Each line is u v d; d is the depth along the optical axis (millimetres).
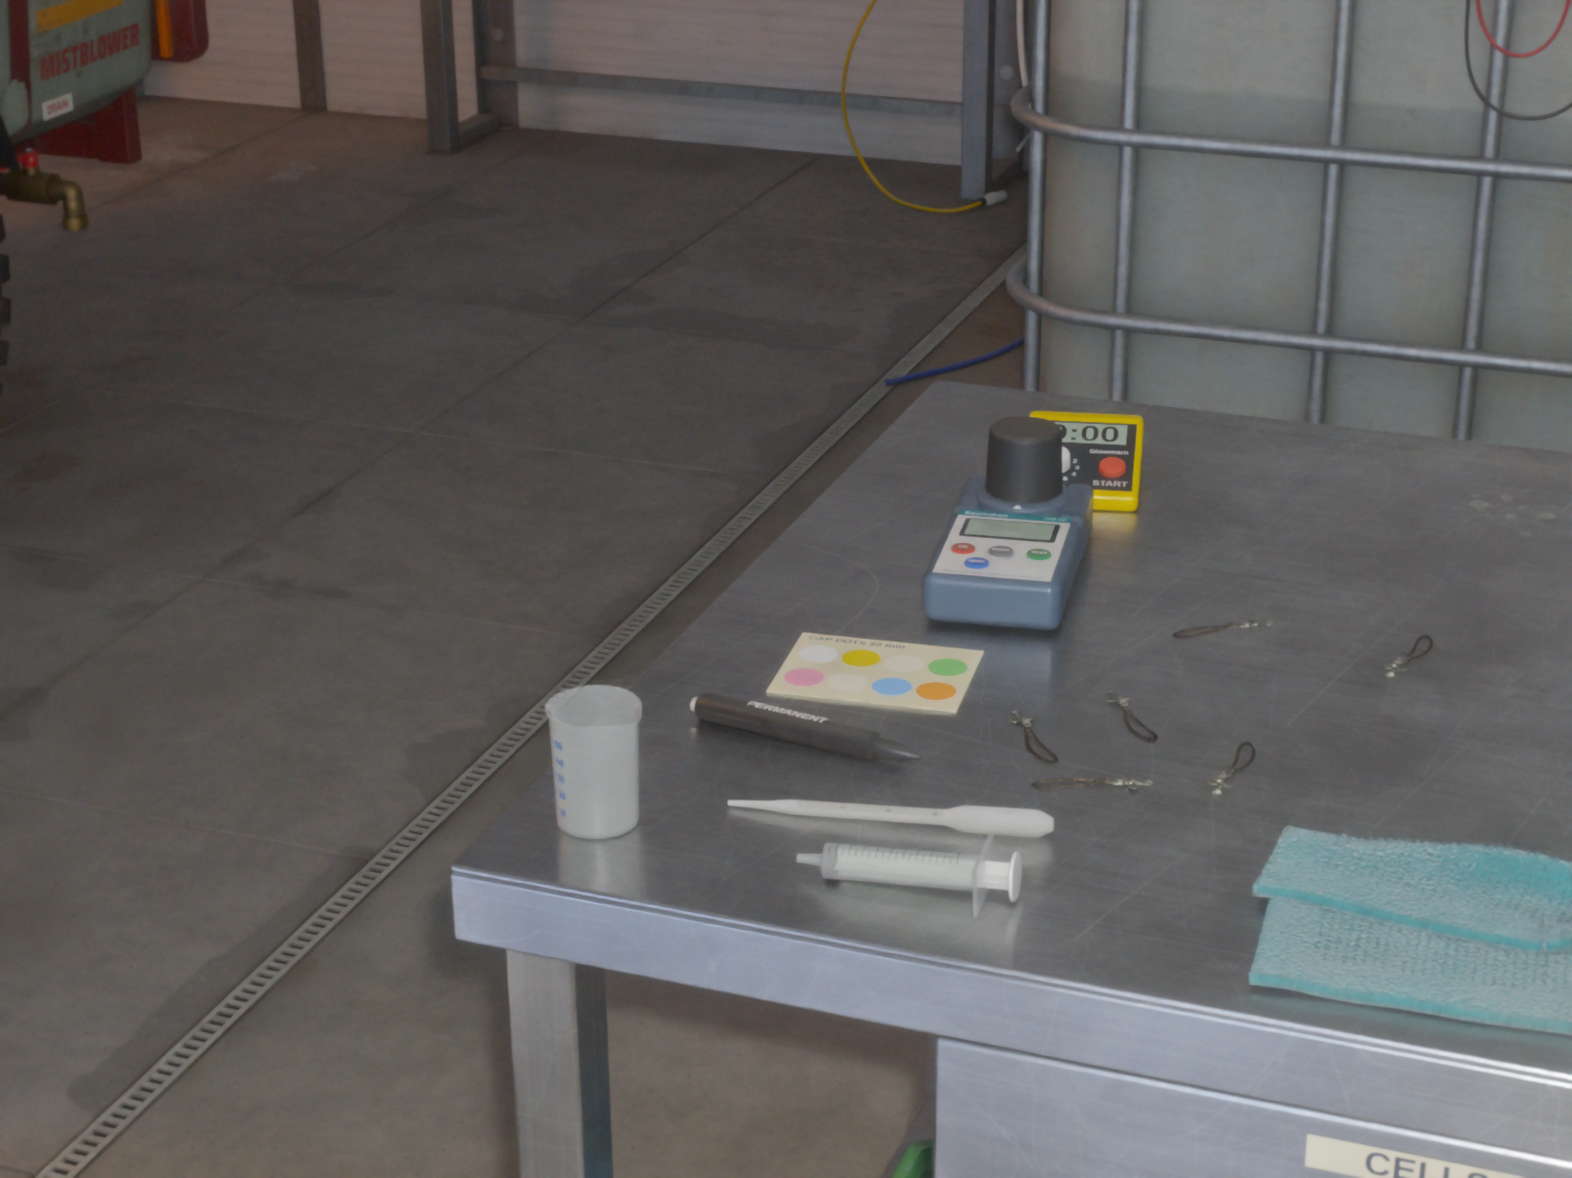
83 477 3933
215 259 4957
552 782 1308
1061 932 1175
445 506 3817
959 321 4584
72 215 3811
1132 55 2716
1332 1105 1115
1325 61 2669
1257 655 1437
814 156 5619
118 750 3121
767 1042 2549
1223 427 1762
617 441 4056
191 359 4426
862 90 5559
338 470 3952
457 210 5253
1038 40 2866
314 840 2919
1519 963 1142
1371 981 1127
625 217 5198
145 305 4700
